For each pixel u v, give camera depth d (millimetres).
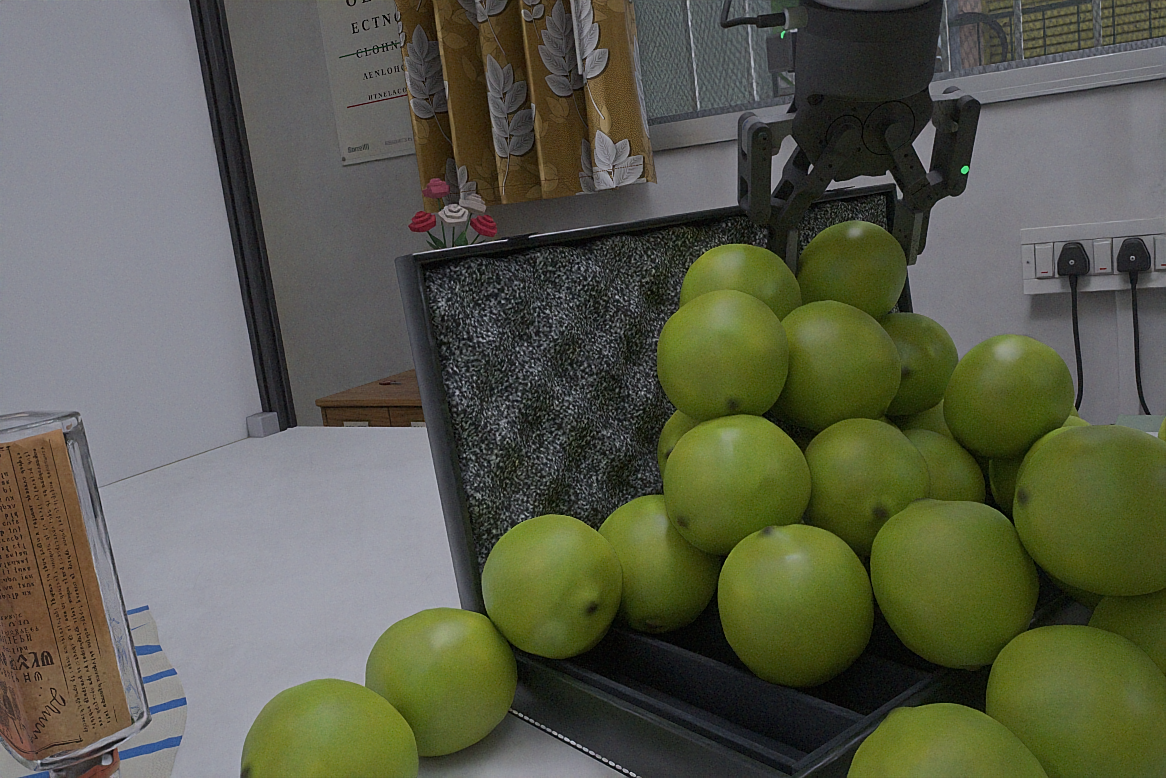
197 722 551
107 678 400
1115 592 401
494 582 482
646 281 596
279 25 2018
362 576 749
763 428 490
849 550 449
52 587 386
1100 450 394
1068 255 1341
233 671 611
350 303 2081
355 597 708
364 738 406
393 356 2054
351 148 1984
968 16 1415
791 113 584
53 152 1106
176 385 1238
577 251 570
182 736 537
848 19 527
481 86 1670
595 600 471
